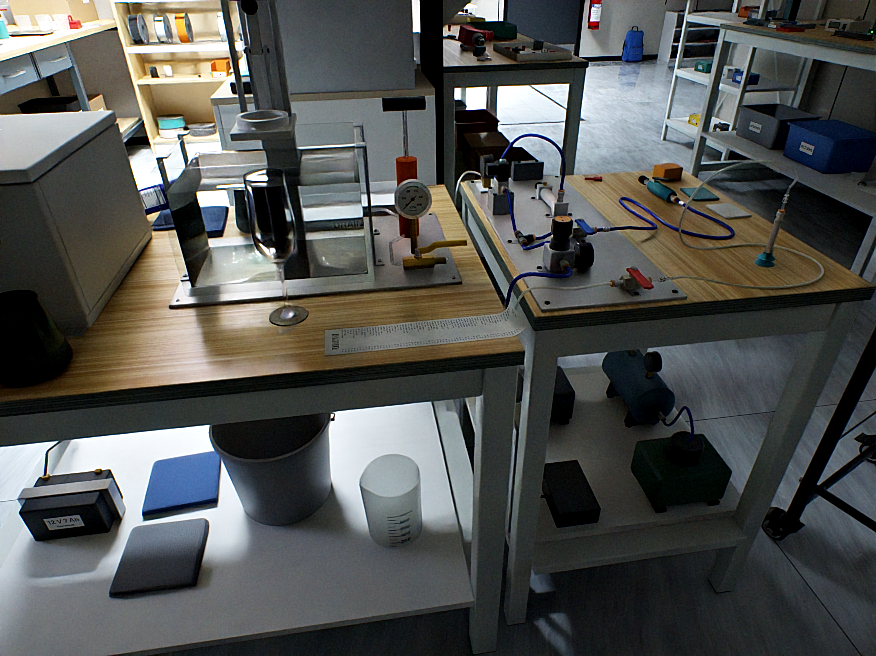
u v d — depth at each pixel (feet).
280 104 3.271
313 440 3.765
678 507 4.002
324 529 4.041
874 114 10.346
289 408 2.578
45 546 3.950
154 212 3.856
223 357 2.530
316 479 3.999
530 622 4.130
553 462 4.374
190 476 4.399
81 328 2.721
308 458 3.814
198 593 3.642
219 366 2.473
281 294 2.963
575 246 3.009
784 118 11.287
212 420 2.550
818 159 9.487
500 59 7.730
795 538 4.698
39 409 2.339
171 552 3.833
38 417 2.407
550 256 2.921
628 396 4.518
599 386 5.143
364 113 5.704
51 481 4.040
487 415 2.747
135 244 3.375
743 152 10.561
